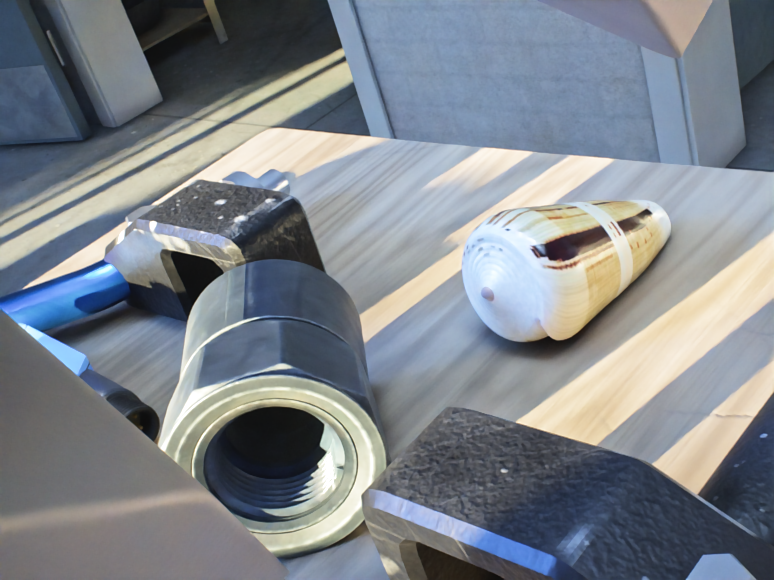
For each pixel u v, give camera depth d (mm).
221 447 230
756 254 273
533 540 165
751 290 261
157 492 55
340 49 3105
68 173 2851
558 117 2043
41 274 2377
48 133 3047
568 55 1951
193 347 234
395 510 181
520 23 1979
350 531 225
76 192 2725
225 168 413
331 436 232
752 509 175
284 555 226
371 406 217
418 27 2141
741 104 2156
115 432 60
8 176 2948
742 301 259
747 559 164
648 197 310
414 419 254
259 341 219
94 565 53
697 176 313
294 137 420
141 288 324
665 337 255
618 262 263
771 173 303
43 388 60
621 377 247
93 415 60
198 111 2989
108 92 3015
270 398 211
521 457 181
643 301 269
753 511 175
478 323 280
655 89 1861
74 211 2626
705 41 1850
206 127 2869
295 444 240
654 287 273
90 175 2798
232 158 419
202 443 213
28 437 53
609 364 252
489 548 168
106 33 2986
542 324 253
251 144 426
